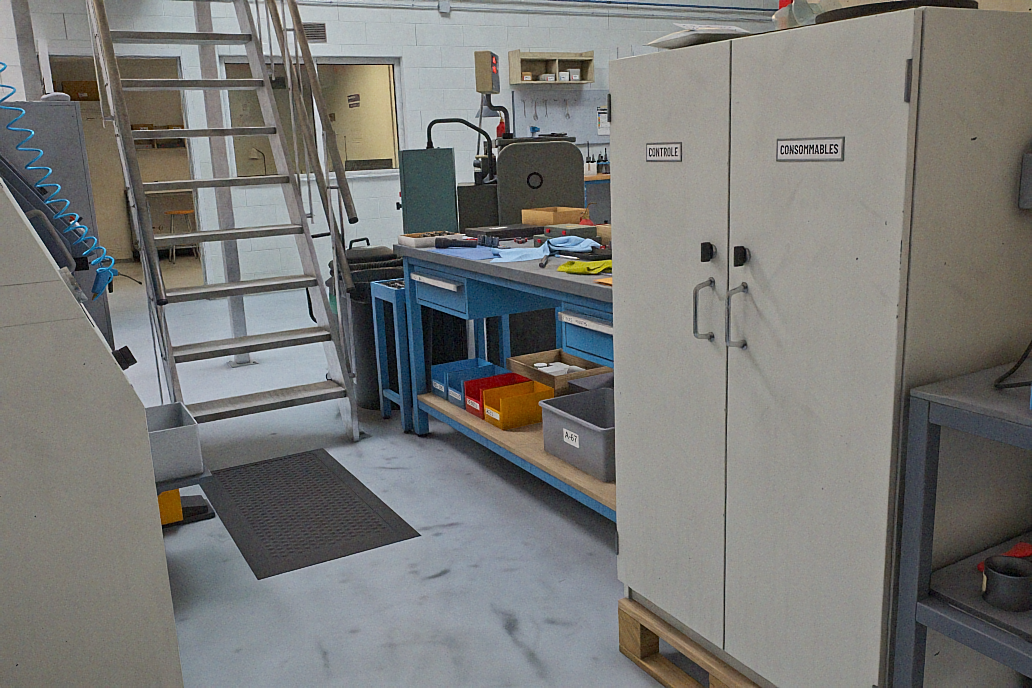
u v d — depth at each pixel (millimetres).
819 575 1589
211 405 3728
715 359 1747
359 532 2945
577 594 2511
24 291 1547
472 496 3241
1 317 1536
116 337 6408
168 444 2639
